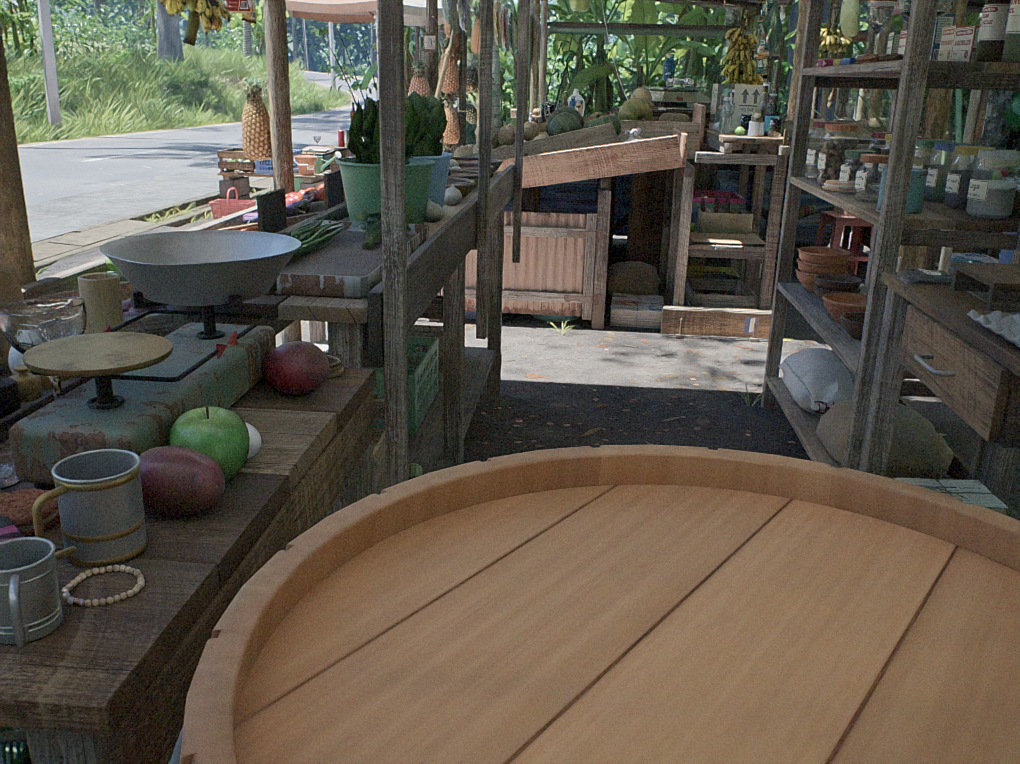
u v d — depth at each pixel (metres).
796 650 0.513
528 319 4.982
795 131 3.345
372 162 1.975
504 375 4.016
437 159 2.193
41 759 0.645
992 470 2.363
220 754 0.383
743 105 5.086
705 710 0.462
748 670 0.494
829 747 0.438
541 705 0.462
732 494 0.709
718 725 0.451
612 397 3.769
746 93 5.065
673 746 0.436
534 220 4.693
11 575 0.653
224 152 8.243
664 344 4.567
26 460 0.890
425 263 1.692
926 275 2.139
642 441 3.309
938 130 3.246
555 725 0.448
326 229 1.770
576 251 4.732
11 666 0.646
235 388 1.126
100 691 0.623
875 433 2.345
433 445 2.696
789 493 0.703
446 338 2.511
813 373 3.169
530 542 0.626
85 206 8.235
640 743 0.437
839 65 2.793
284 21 3.360
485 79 2.303
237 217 2.917
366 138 1.927
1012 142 6.419
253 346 1.184
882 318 2.354
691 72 15.002
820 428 2.899
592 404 3.680
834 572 0.598
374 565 0.591
